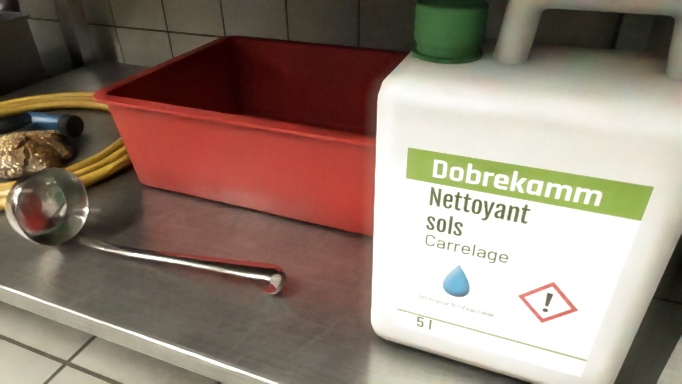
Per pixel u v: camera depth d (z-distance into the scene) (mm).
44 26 1201
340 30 919
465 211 312
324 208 538
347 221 536
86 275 493
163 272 495
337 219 540
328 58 739
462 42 304
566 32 778
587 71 295
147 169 616
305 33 949
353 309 448
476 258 327
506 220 304
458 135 288
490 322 351
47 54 1246
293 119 806
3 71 984
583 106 260
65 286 480
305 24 939
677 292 712
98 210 594
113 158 682
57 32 1195
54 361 622
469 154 292
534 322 336
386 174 323
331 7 903
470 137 286
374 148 467
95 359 624
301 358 402
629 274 292
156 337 423
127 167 682
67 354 631
